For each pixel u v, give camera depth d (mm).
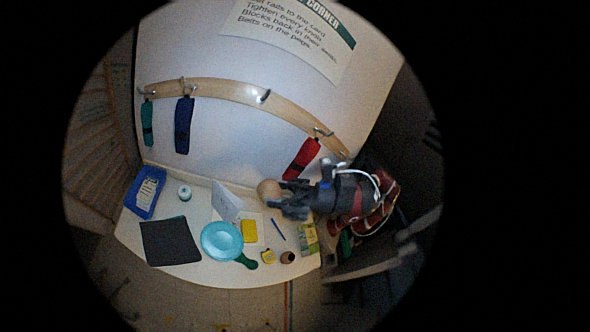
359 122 224
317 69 129
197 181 458
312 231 453
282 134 331
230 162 414
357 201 135
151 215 250
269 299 524
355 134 277
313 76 158
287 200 220
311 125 282
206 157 391
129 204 189
